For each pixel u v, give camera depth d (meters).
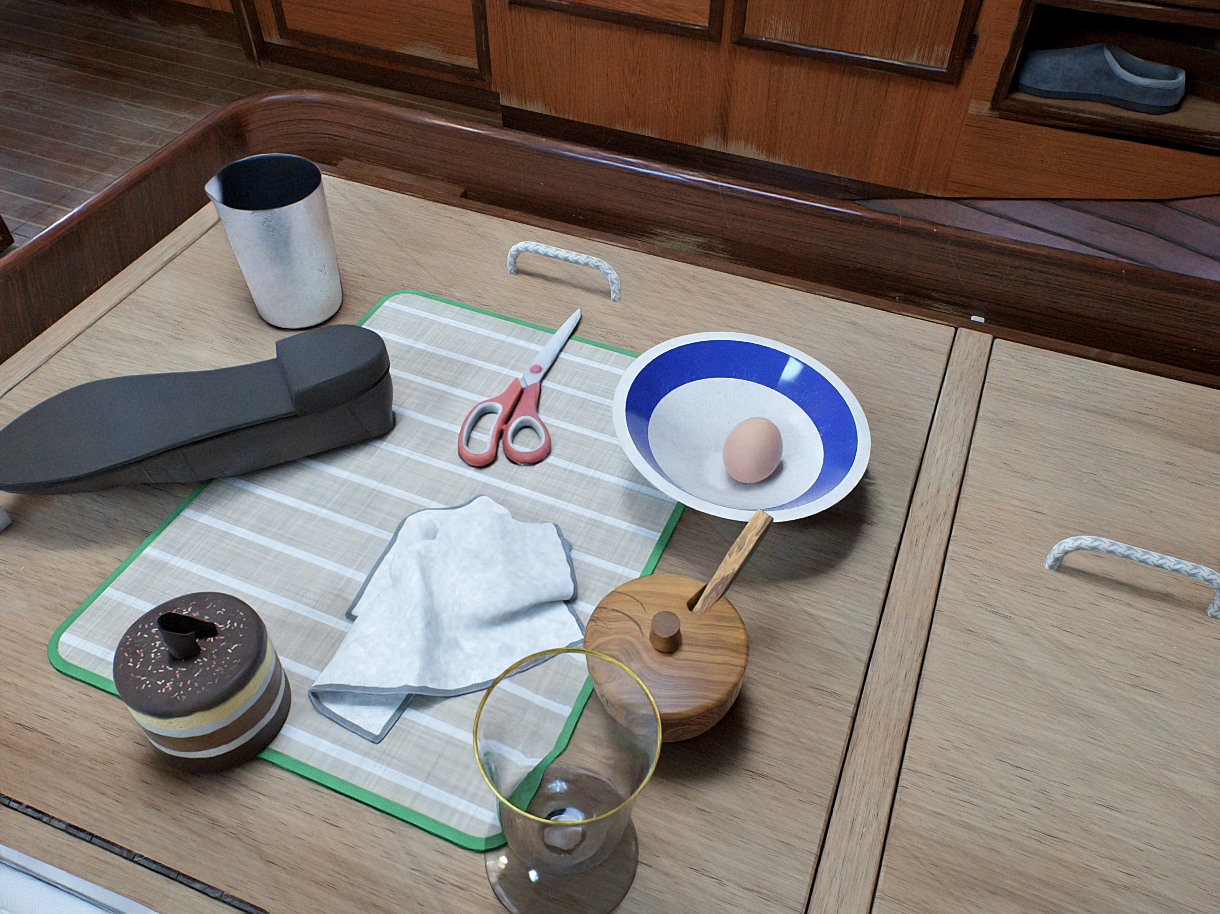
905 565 0.741
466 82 2.116
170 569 0.723
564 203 1.058
